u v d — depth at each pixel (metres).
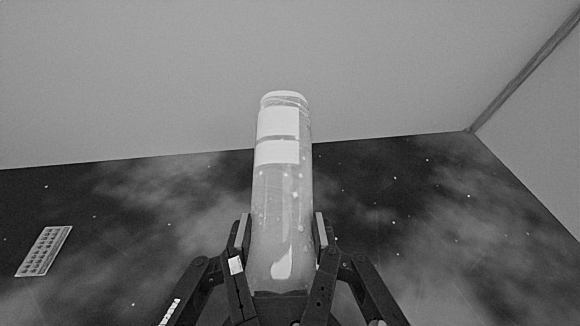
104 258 0.469
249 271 0.172
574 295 0.485
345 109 0.646
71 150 0.582
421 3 0.454
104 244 0.487
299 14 0.430
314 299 0.115
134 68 0.452
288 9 0.420
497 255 0.534
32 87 0.443
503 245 0.551
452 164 0.720
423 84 0.625
